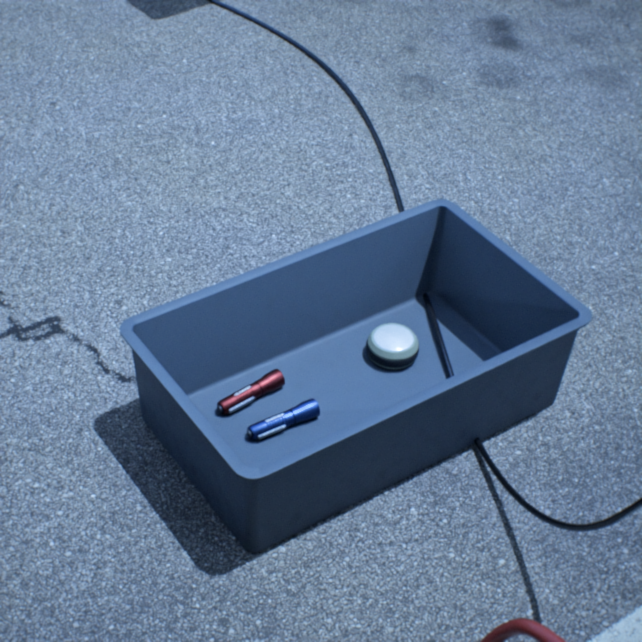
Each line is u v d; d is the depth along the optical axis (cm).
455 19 278.4
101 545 162.0
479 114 247.1
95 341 192.7
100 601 155.2
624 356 192.5
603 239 215.8
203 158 232.8
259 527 157.5
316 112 246.4
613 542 164.2
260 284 179.0
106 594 156.0
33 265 206.9
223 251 211.0
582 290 204.8
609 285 206.0
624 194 226.6
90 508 166.8
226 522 163.5
